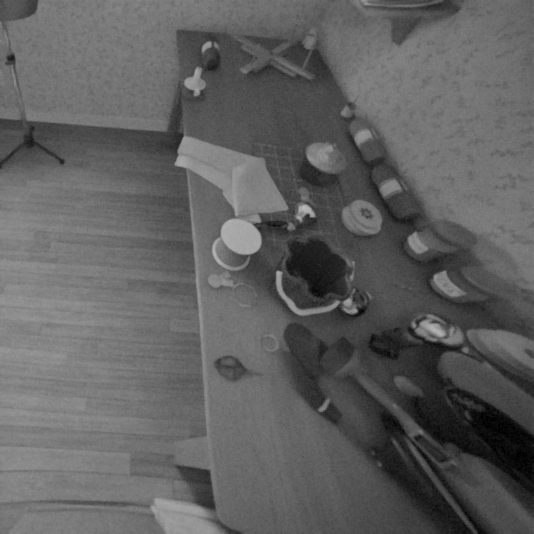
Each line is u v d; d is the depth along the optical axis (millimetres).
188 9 1785
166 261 1790
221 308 897
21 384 1393
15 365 1438
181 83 1520
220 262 978
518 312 921
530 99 919
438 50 1106
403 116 1203
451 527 711
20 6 1427
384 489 711
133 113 2324
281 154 1269
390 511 699
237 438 715
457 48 1059
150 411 1360
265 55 1627
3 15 1433
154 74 2088
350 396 781
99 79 2134
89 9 1810
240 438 716
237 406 753
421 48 1160
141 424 1329
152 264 1774
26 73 2127
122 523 975
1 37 1952
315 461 710
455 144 1023
